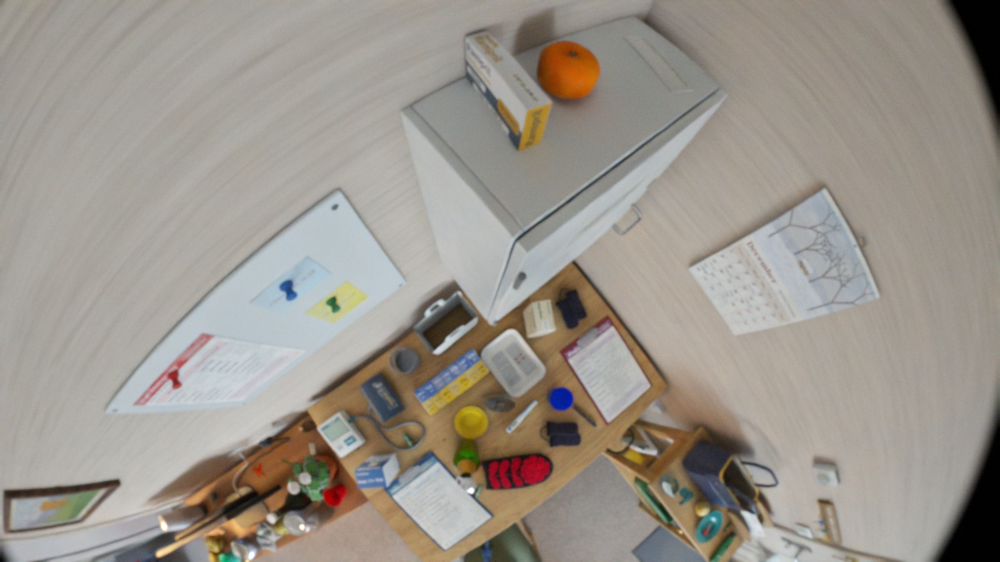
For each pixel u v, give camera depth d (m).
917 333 0.148
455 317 1.086
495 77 0.236
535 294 1.109
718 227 0.515
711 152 0.439
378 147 0.308
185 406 0.396
